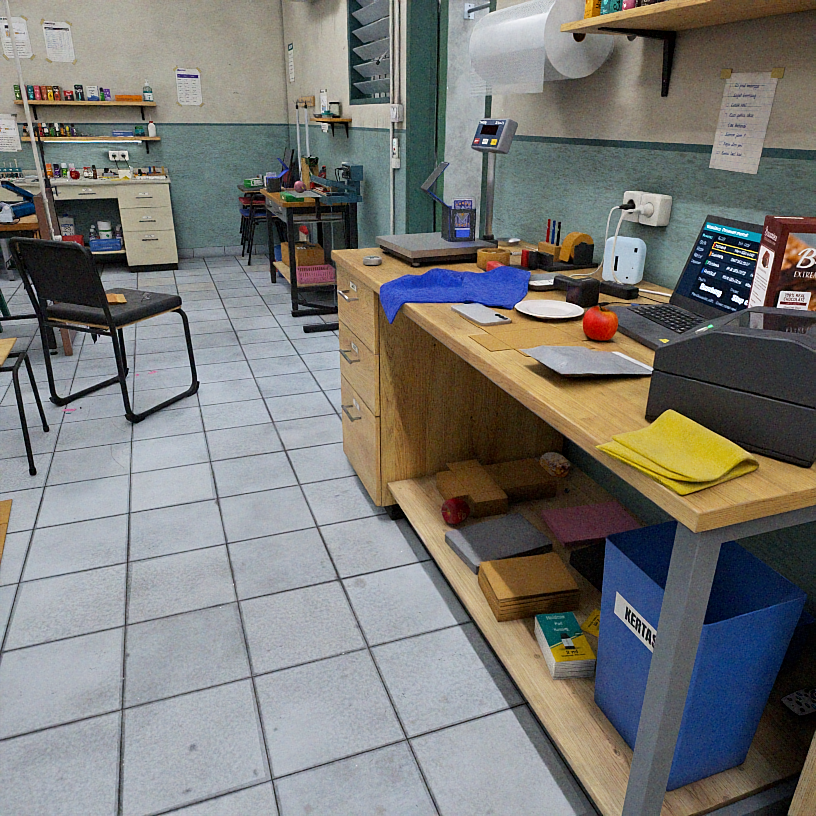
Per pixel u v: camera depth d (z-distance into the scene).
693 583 0.872
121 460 2.711
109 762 1.444
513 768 1.436
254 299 5.113
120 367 2.915
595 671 1.478
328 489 2.509
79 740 1.494
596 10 1.666
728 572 1.263
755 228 1.422
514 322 1.523
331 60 4.741
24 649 1.748
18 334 4.262
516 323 1.516
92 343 4.102
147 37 5.792
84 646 1.759
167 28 5.817
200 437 2.909
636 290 1.728
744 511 0.821
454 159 5.473
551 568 1.700
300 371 3.671
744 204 1.576
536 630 1.571
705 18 1.485
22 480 2.557
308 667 1.697
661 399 1.001
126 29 5.721
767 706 1.393
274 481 2.561
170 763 1.443
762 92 1.490
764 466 0.901
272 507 2.391
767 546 1.642
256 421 3.065
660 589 1.120
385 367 2.078
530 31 1.862
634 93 1.879
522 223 2.547
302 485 2.535
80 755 1.459
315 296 5.209
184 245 6.518
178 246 6.503
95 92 5.738
